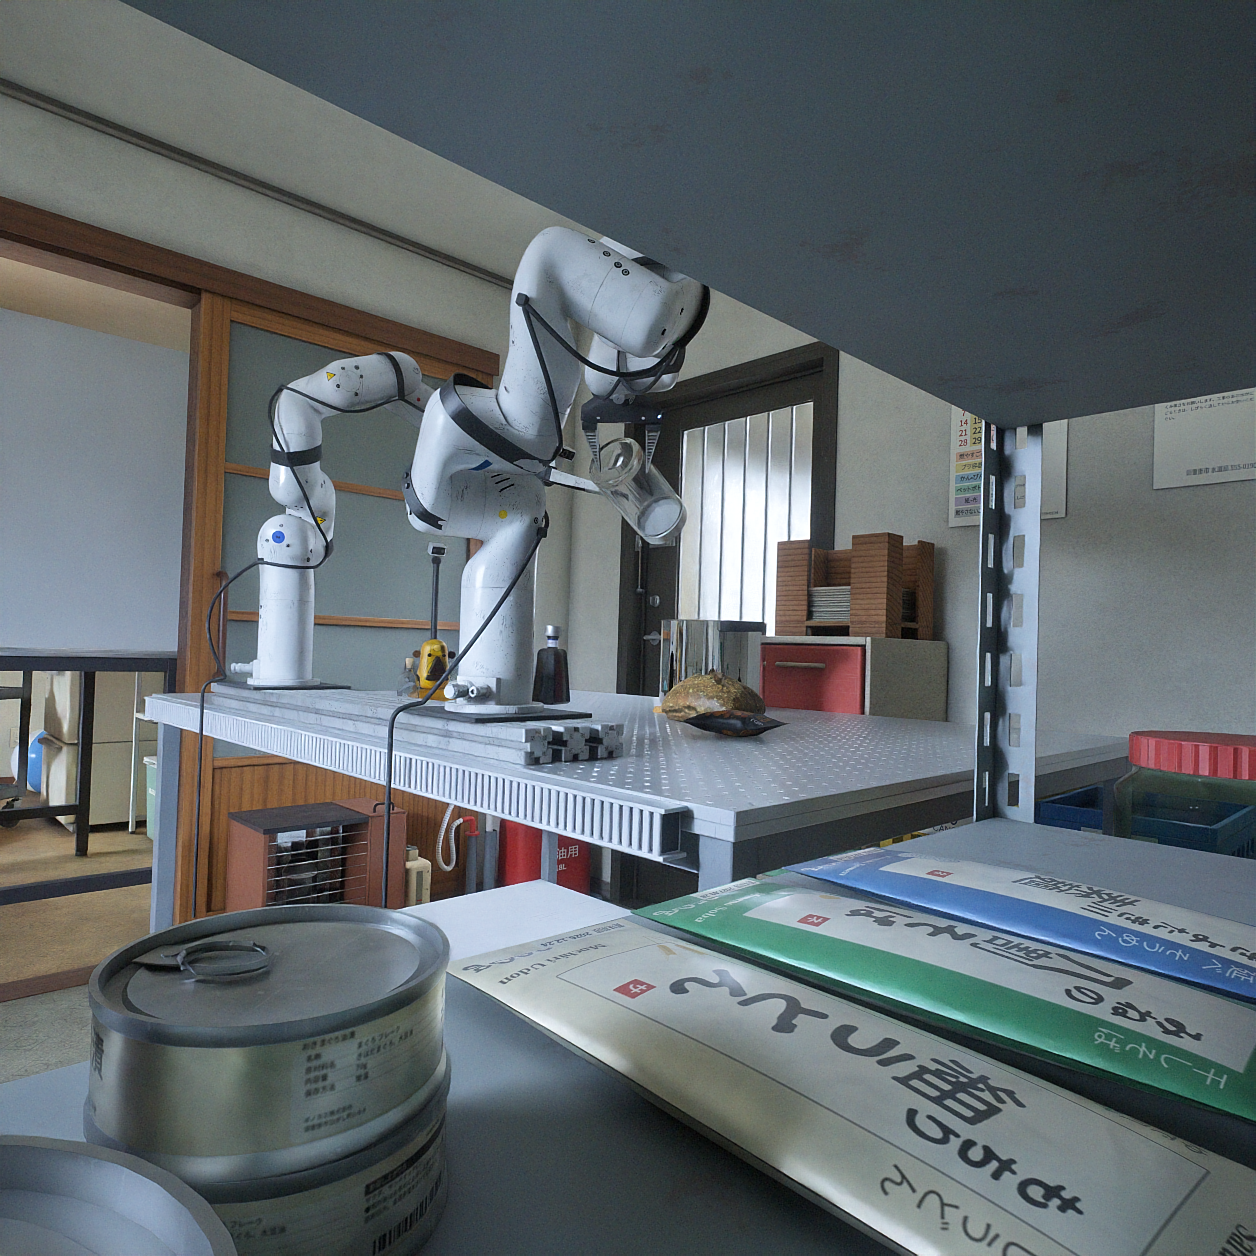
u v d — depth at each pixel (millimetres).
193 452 2494
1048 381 586
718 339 2890
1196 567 1847
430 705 1207
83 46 1997
